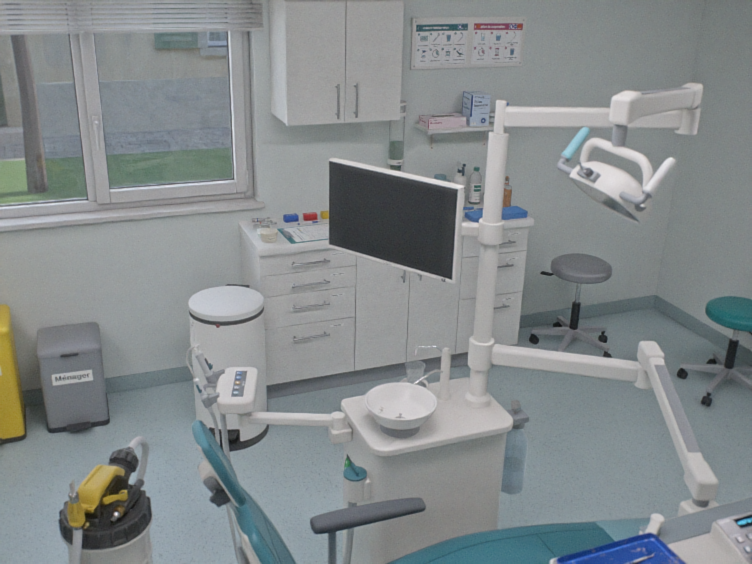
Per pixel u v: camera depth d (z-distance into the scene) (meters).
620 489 3.804
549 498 3.729
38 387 4.310
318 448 4.038
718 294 5.124
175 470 3.845
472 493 2.939
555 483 3.832
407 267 2.684
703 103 5.047
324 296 4.272
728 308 4.462
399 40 4.028
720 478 3.902
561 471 3.919
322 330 4.343
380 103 4.112
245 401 2.761
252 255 4.191
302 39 3.854
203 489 3.721
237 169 4.324
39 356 3.926
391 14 3.965
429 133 4.393
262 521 2.208
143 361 4.471
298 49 3.864
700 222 5.192
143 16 3.807
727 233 4.994
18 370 4.150
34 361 4.251
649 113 2.157
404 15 4.292
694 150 5.165
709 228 5.127
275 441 4.083
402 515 2.618
